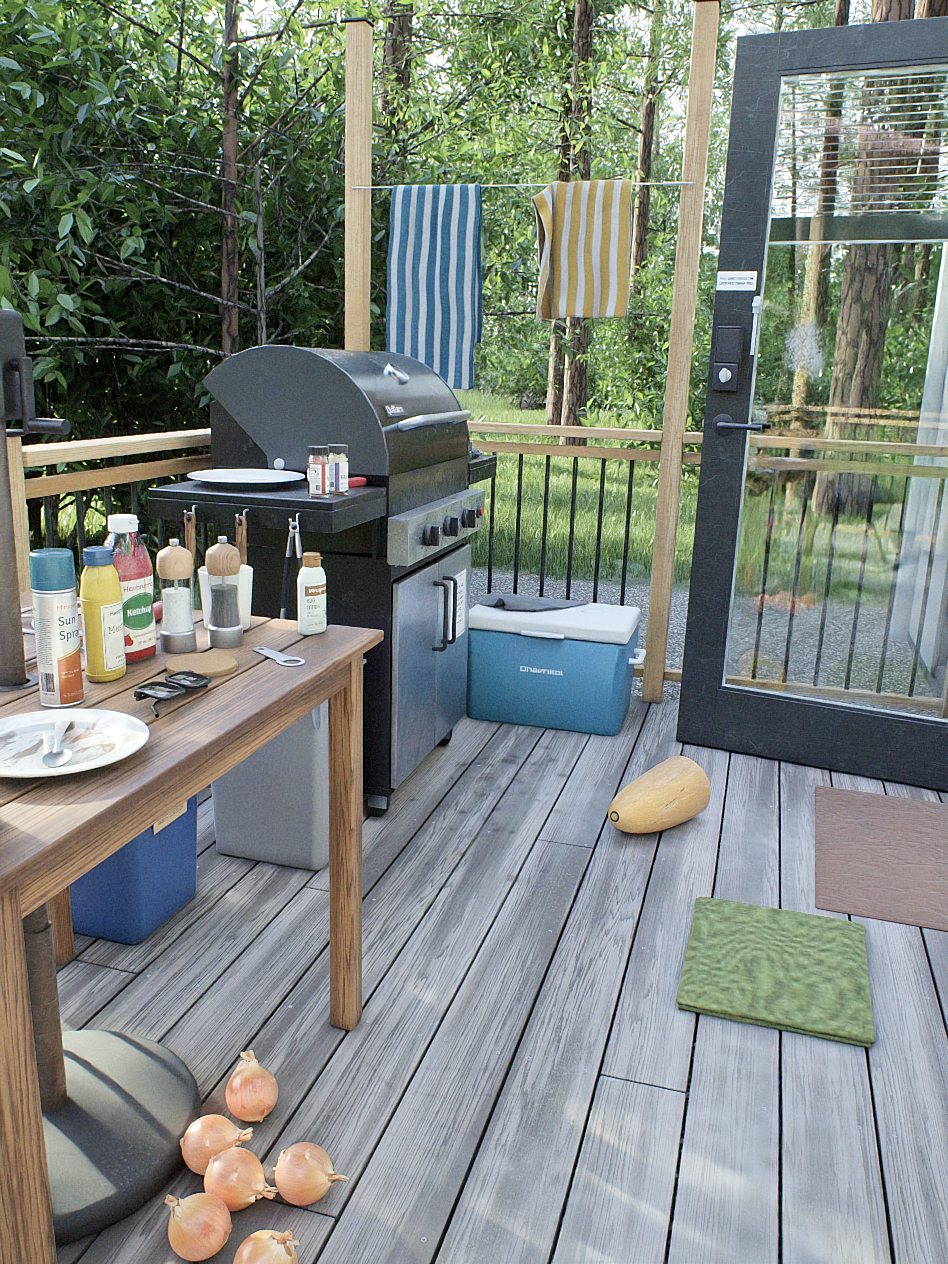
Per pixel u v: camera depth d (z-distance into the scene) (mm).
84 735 1132
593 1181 1467
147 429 5655
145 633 1431
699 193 3169
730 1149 1536
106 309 5576
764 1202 1438
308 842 2318
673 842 2544
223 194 5031
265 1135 1533
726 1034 1807
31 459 2016
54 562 1190
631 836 2569
